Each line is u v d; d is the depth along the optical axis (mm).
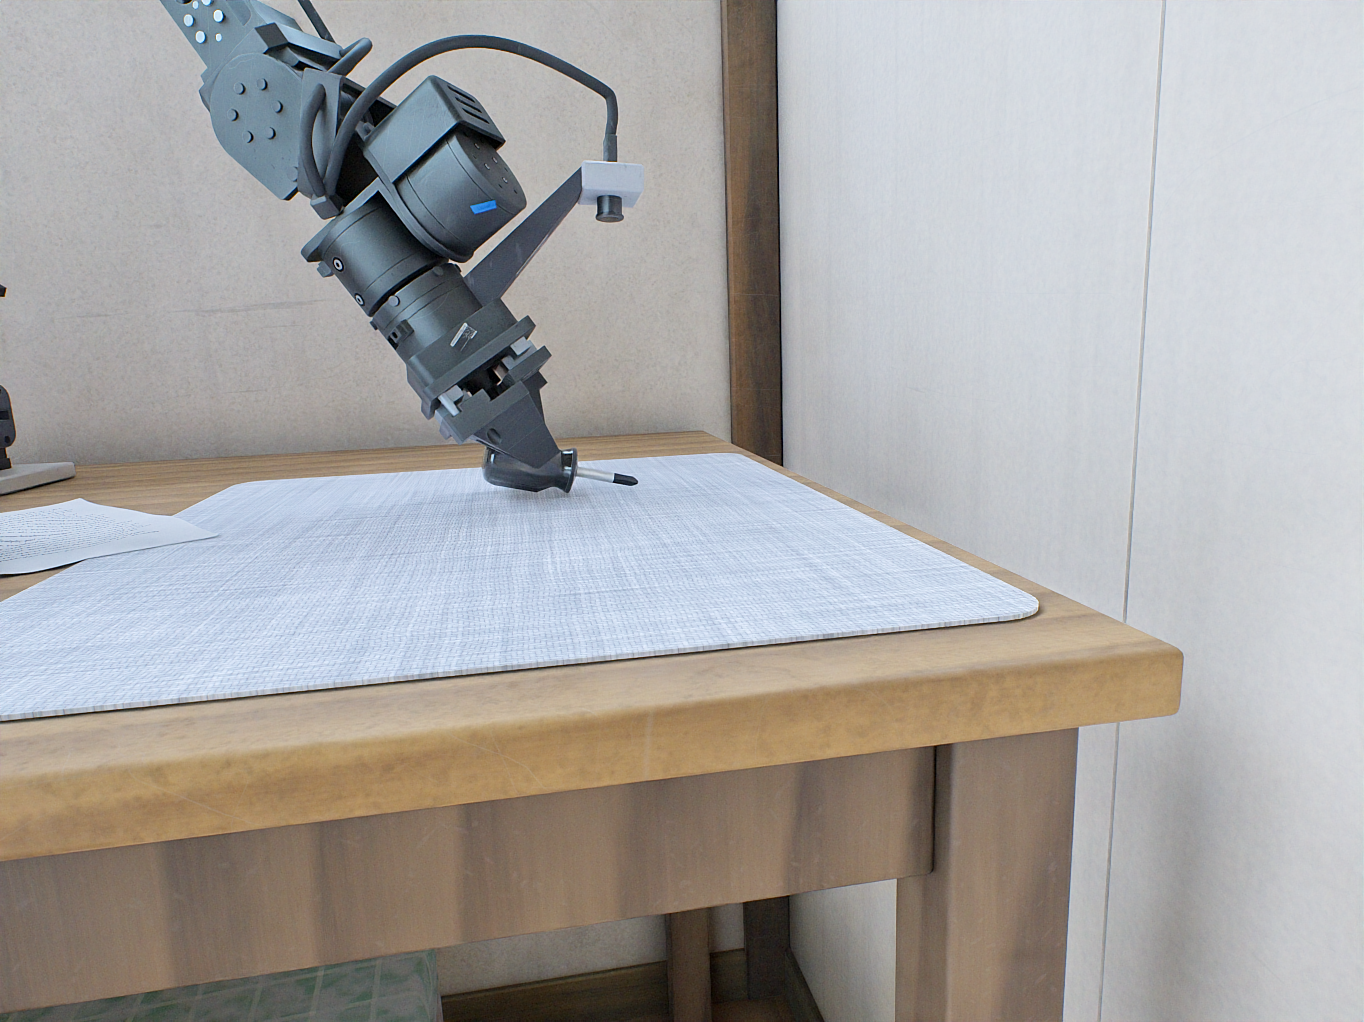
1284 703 322
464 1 796
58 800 202
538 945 983
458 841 250
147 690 243
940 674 240
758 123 850
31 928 232
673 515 457
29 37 741
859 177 671
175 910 238
